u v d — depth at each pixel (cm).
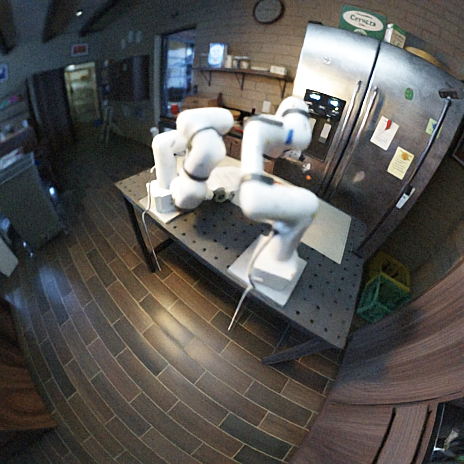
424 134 52.1
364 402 47.2
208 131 38.9
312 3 72.4
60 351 73.2
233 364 97.5
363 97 63.6
